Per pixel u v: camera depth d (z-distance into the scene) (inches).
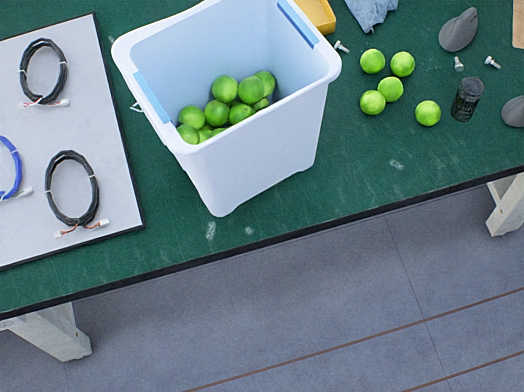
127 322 83.41
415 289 83.53
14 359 81.95
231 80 52.65
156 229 54.39
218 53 51.29
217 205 52.09
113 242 54.08
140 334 82.70
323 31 60.99
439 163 55.73
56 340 72.18
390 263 85.10
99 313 84.04
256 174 51.04
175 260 53.21
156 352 81.68
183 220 54.62
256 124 44.08
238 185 50.89
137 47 46.20
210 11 47.34
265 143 47.31
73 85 60.21
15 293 52.61
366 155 56.34
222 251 53.38
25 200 55.58
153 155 57.24
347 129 57.46
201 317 83.29
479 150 56.08
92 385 80.27
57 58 61.59
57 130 58.29
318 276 84.83
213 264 86.12
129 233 54.35
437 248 85.64
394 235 86.65
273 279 84.94
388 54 60.54
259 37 52.28
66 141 57.78
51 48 62.12
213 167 45.89
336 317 82.53
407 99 58.46
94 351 82.03
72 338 73.52
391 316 82.25
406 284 83.86
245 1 48.45
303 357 80.66
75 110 59.07
